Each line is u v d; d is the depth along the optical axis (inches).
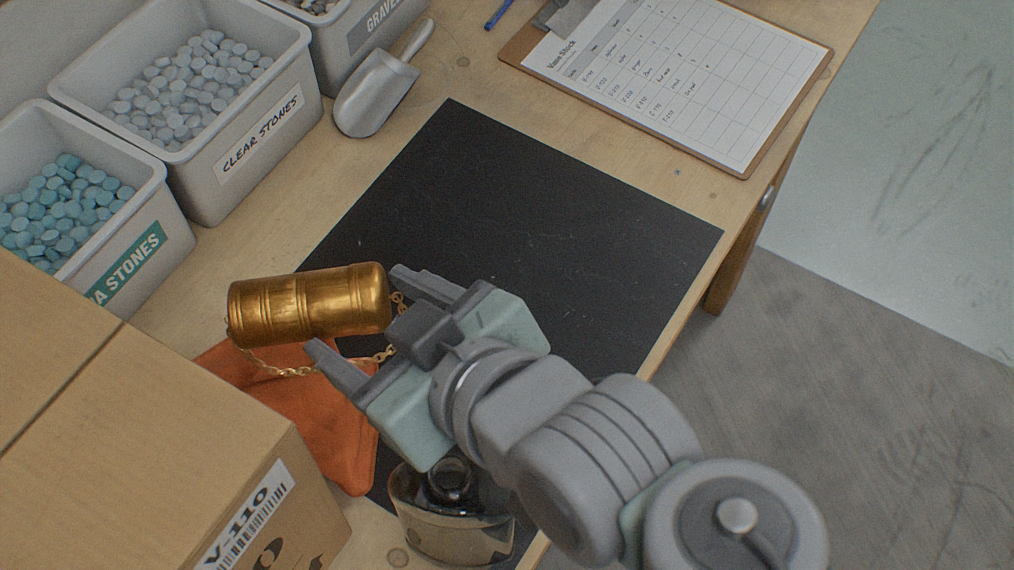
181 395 22.04
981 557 64.16
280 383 32.36
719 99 39.60
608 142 38.59
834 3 42.82
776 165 38.00
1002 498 66.31
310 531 26.43
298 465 23.26
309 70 36.46
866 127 83.83
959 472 67.28
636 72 40.39
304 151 38.31
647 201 37.00
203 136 32.64
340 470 30.38
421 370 20.86
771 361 71.81
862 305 74.38
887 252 76.97
